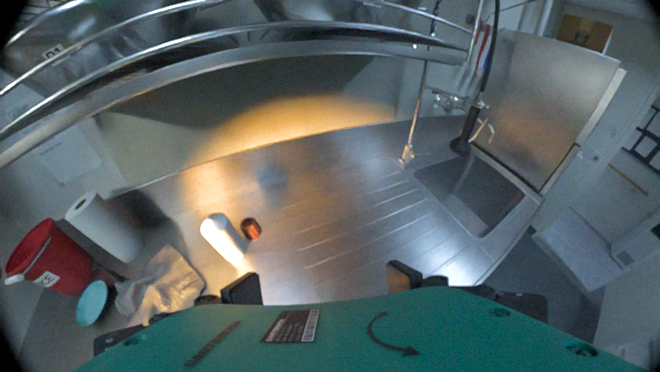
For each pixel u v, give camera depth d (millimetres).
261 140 518
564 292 919
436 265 418
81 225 223
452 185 987
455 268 407
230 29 126
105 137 268
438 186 902
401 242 472
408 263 424
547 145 540
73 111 83
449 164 813
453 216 534
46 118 141
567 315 773
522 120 618
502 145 760
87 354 147
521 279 1105
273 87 432
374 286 386
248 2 266
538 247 1307
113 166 318
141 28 108
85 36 64
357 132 637
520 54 501
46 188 199
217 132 438
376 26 180
